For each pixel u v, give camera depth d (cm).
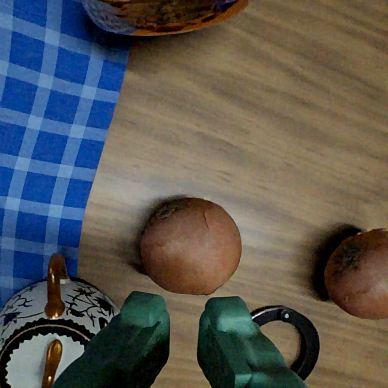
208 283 23.6
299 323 31.7
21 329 23.3
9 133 25.6
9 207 26.7
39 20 24.3
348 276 27.0
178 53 26.2
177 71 26.4
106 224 28.3
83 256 28.6
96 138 26.5
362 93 29.0
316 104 28.6
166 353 13.6
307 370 33.0
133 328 12.2
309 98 28.4
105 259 28.9
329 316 33.5
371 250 26.4
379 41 28.2
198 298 31.0
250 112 28.0
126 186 27.8
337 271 28.0
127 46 25.4
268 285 31.8
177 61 26.3
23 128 25.7
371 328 34.6
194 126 27.6
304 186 30.1
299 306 32.8
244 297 31.7
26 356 23.0
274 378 10.1
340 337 34.3
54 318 23.5
